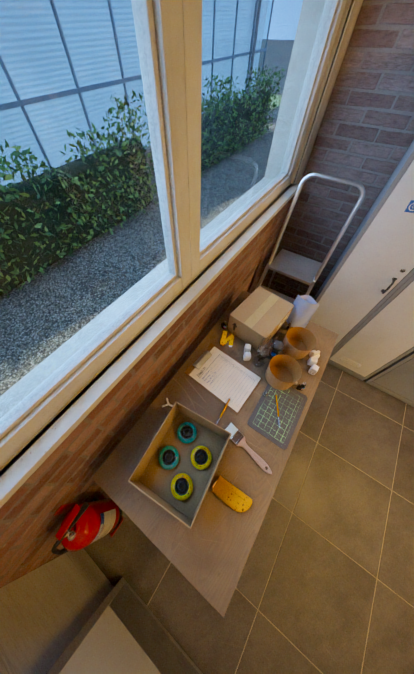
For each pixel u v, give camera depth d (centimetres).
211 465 85.7
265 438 91.1
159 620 115.7
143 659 88.4
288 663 107.5
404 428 166.4
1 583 78.2
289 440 90.3
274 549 130.2
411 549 129.3
